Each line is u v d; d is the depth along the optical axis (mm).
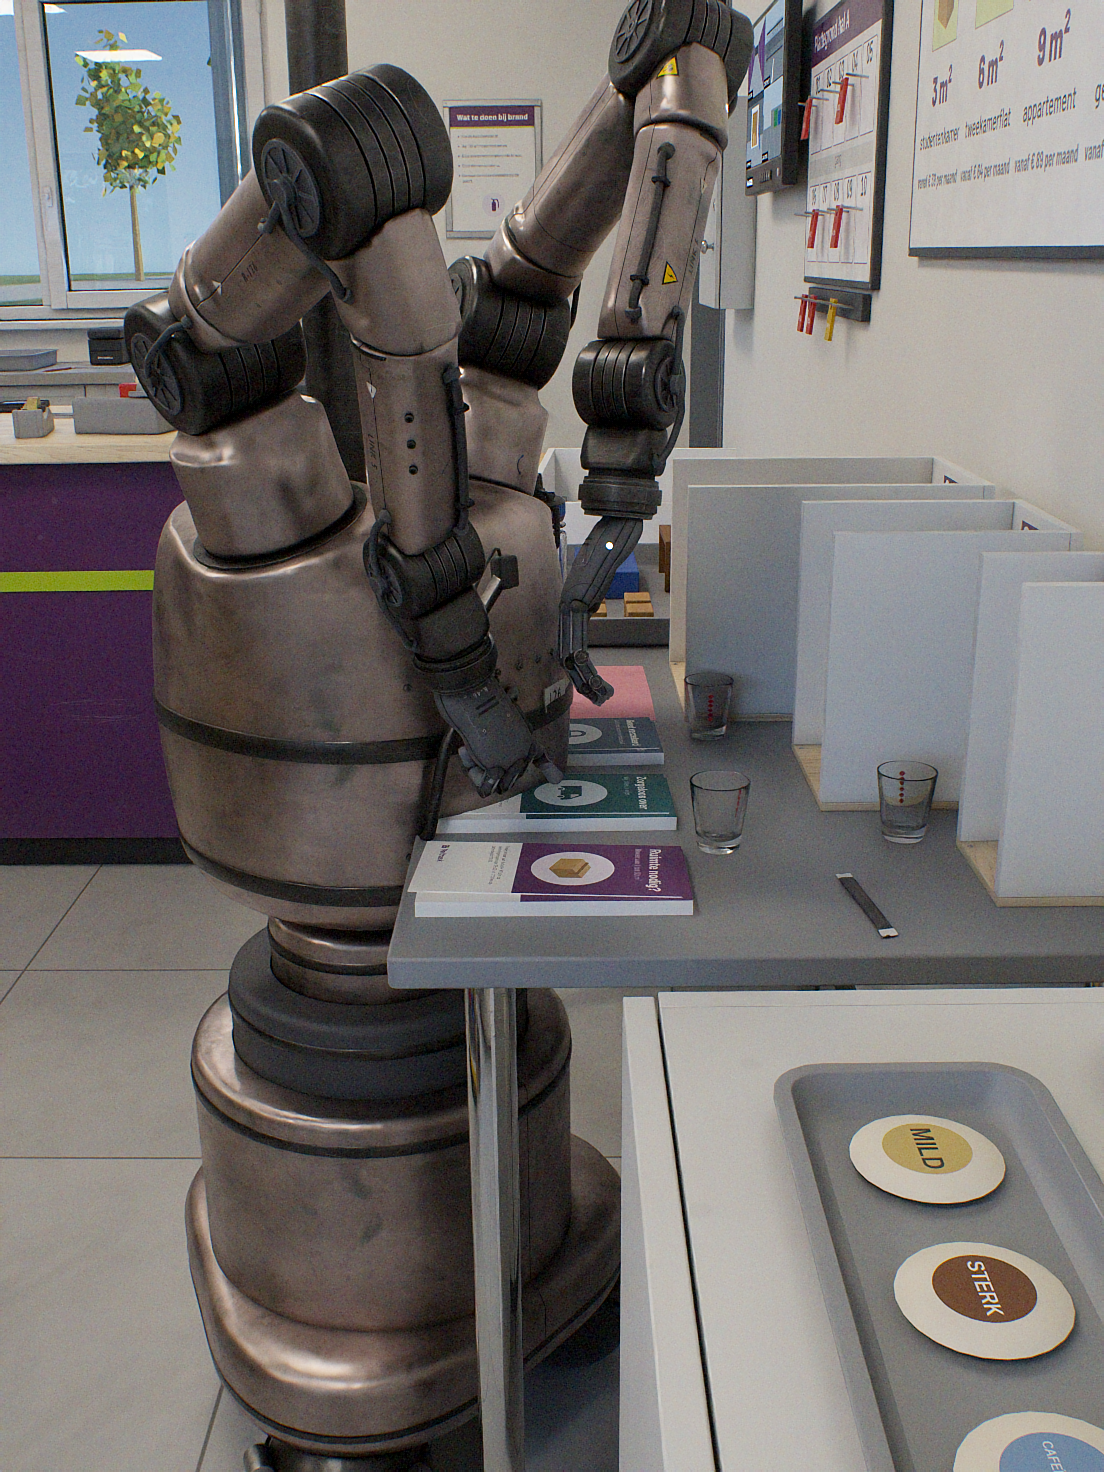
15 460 2847
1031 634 1049
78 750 3070
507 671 1278
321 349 1311
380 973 1398
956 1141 663
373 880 1282
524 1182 1449
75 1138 2199
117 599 2968
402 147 853
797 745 1462
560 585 1360
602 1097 2295
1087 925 1084
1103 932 1072
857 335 2414
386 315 899
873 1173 645
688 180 1125
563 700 1360
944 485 1484
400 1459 1419
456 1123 1372
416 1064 1389
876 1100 705
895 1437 506
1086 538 1371
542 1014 1542
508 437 1378
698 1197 648
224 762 1283
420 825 1268
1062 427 1433
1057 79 1383
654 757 1435
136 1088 2332
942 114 1801
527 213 1325
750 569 1512
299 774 1248
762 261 3519
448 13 5065
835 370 2610
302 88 1245
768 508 1492
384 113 848
